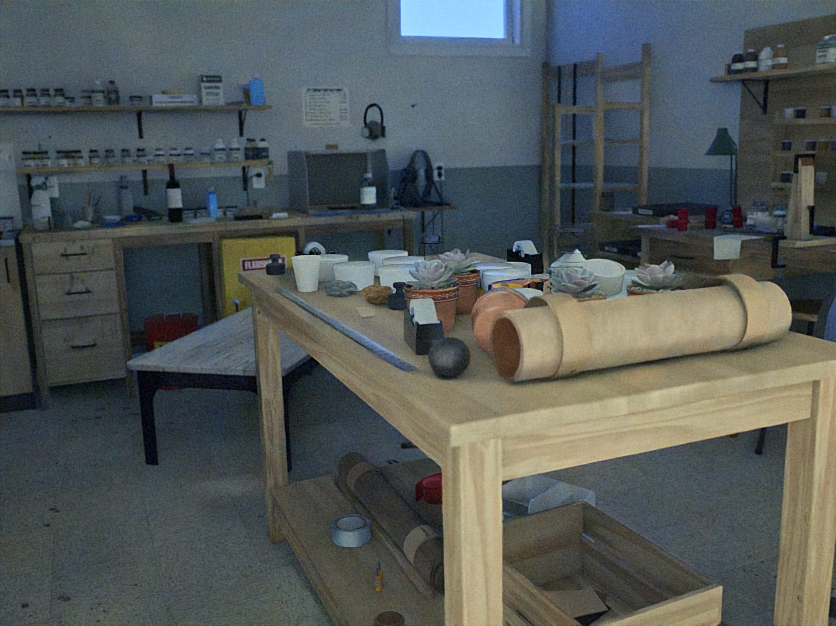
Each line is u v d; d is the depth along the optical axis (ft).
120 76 14.839
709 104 13.704
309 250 8.242
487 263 7.100
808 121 11.516
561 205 18.200
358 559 7.129
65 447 11.834
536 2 17.841
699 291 4.746
